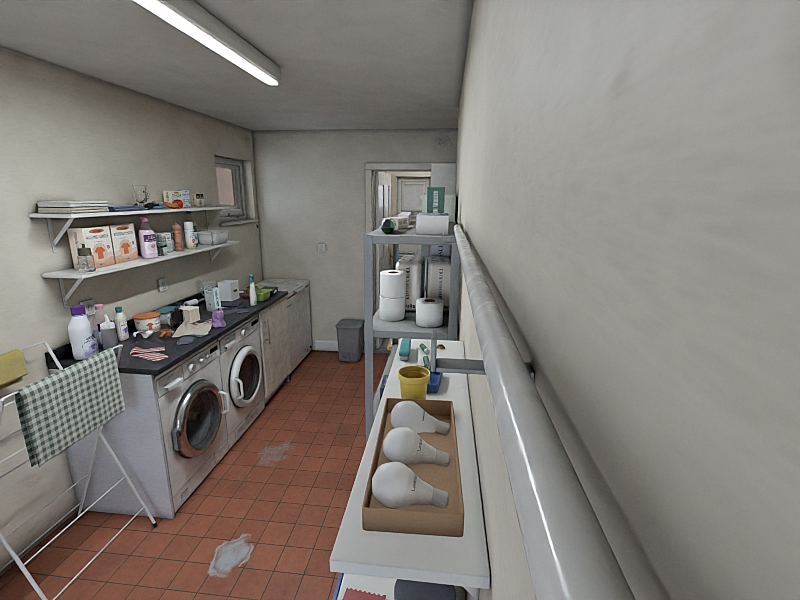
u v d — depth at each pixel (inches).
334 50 75.06
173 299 124.55
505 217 18.42
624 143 6.27
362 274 179.96
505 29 20.85
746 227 3.67
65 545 84.65
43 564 80.33
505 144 19.29
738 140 3.81
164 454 87.96
